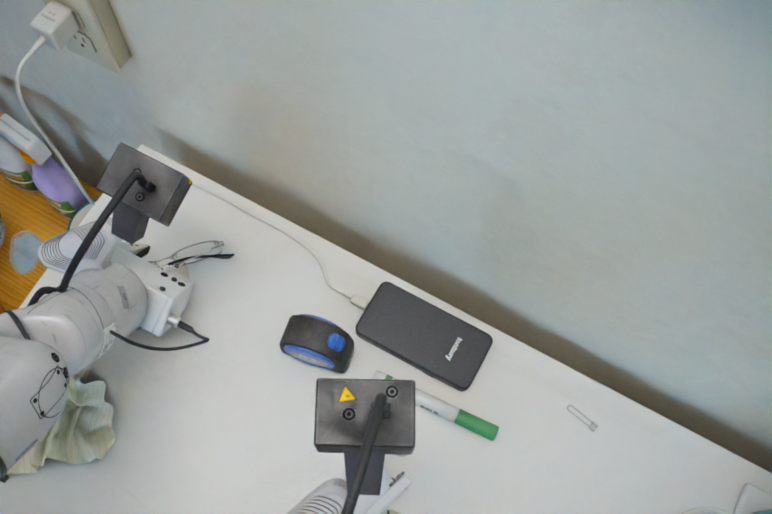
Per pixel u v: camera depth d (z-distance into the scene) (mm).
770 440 725
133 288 644
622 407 745
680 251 527
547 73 440
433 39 469
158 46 677
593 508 705
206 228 811
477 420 722
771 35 326
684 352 661
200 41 628
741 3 321
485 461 722
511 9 409
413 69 509
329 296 784
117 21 674
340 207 790
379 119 591
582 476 717
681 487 714
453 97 513
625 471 720
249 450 721
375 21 483
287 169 775
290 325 714
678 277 558
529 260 668
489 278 749
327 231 873
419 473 716
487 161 563
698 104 393
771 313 528
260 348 761
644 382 770
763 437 728
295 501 703
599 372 813
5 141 1043
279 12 530
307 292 785
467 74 483
